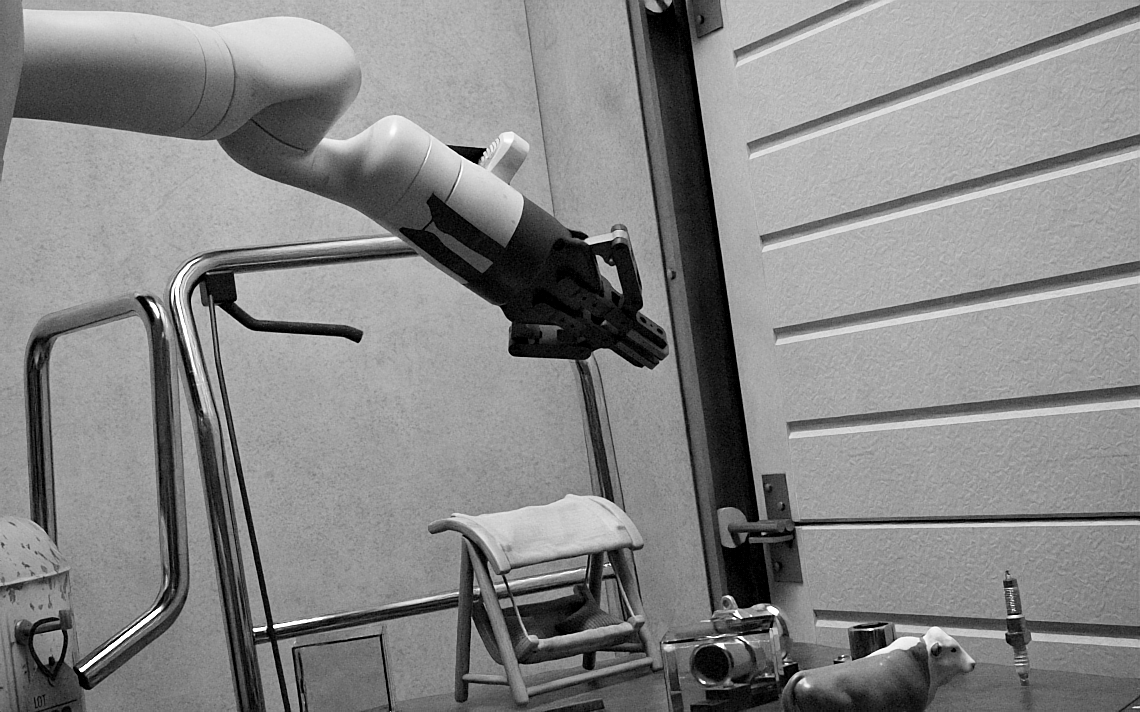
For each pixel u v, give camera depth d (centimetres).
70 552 212.1
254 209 226.4
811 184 185.9
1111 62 148.6
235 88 110.1
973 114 163.7
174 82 105.8
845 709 106.3
